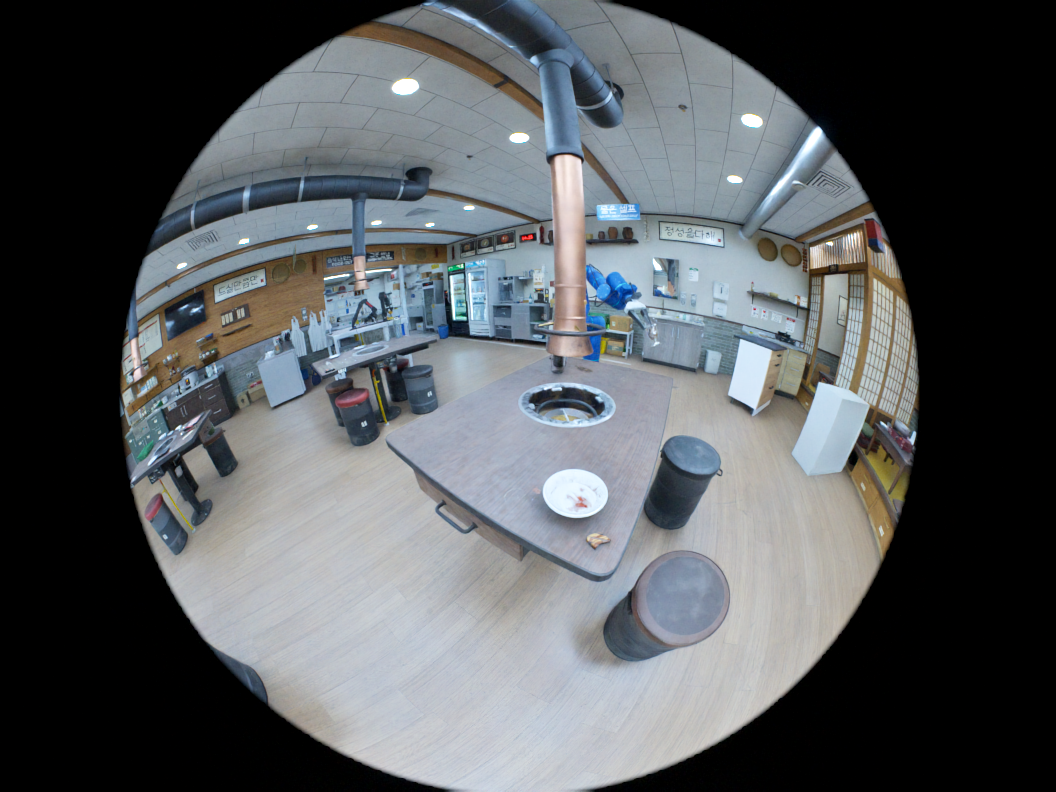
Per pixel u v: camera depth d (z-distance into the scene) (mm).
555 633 659
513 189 2683
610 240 3568
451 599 806
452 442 740
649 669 417
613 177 2075
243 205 573
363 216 1573
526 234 4635
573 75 406
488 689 424
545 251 4600
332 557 877
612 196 2706
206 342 1724
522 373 1295
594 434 755
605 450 676
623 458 636
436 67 411
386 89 478
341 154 999
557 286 770
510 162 1881
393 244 4825
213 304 1725
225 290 1888
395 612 695
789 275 1921
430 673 459
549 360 1498
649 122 878
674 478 981
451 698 366
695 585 435
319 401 2780
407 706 285
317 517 1100
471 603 796
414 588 831
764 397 1965
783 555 596
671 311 3594
